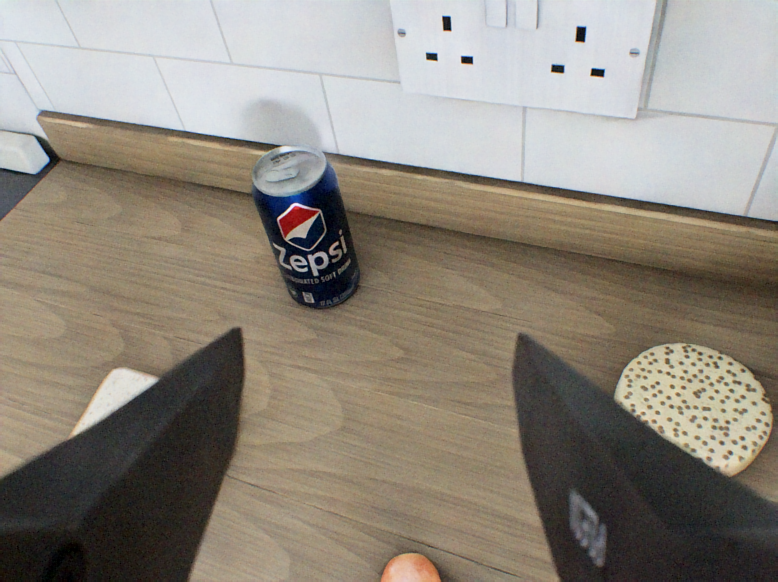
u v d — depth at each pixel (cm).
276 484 43.9
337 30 46.6
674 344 44.6
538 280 52.0
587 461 9.2
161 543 9.2
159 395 9.8
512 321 49.8
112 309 55.8
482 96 42.1
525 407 11.7
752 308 47.9
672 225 47.4
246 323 53.0
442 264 54.3
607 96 39.0
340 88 50.4
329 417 46.6
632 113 39.2
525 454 11.7
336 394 47.7
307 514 42.3
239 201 62.6
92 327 54.8
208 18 50.0
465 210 53.9
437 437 44.6
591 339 47.9
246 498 43.5
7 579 6.0
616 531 8.5
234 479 44.5
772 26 36.0
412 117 50.0
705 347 44.2
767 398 41.4
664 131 43.2
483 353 48.4
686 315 48.2
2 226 64.7
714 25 37.1
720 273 49.1
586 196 49.3
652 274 51.0
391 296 52.9
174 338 53.0
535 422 11.1
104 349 53.1
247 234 59.5
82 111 64.2
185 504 10.0
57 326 55.4
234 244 58.9
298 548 41.0
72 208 65.1
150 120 61.5
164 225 61.8
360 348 50.0
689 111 41.5
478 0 37.4
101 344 53.5
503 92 41.4
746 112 40.2
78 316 55.8
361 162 55.1
